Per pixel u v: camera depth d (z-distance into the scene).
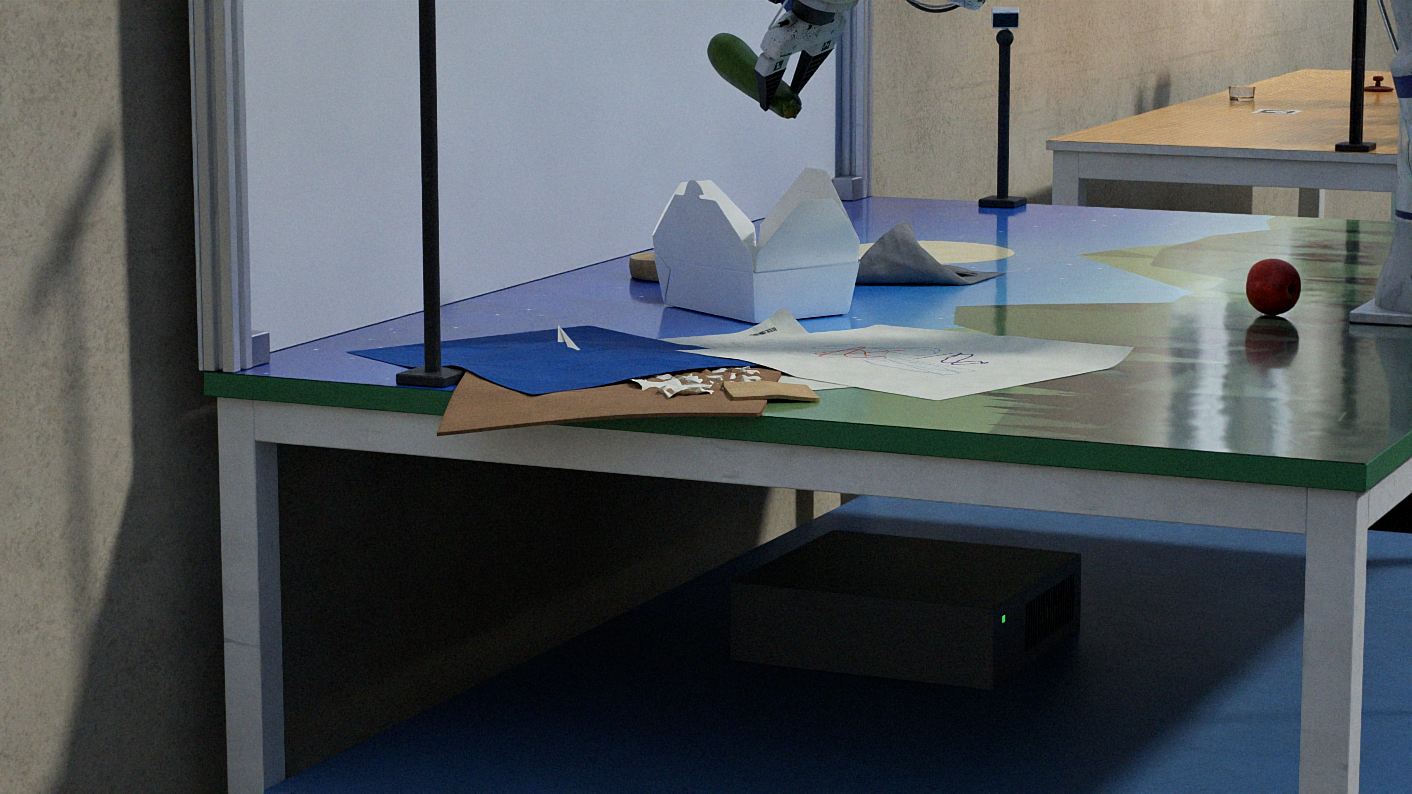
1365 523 3.174
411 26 4.017
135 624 3.668
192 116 3.604
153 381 3.666
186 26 3.675
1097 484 3.243
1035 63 6.251
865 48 5.261
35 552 3.490
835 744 3.896
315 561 4.007
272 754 3.731
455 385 3.555
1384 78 7.388
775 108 4.009
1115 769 3.791
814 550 4.445
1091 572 4.783
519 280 4.322
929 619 4.156
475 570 4.378
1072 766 3.804
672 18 4.692
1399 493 3.302
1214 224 4.954
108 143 3.556
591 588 4.696
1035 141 6.283
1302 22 7.984
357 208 3.931
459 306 4.132
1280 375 3.609
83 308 3.537
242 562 3.681
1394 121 6.339
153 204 3.641
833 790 3.711
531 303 4.157
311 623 4.009
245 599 3.688
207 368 3.648
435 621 4.289
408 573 4.216
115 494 3.615
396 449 3.574
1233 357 3.731
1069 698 4.098
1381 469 3.176
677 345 3.809
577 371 3.598
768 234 4.195
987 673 4.134
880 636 4.188
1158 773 3.775
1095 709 4.047
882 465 3.336
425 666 4.274
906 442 3.310
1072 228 4.909
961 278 4.311
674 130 4.725
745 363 3.639
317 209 3.848
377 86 3.953
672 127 4.718
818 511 5.439
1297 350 3.779
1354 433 3.268
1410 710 4.040
